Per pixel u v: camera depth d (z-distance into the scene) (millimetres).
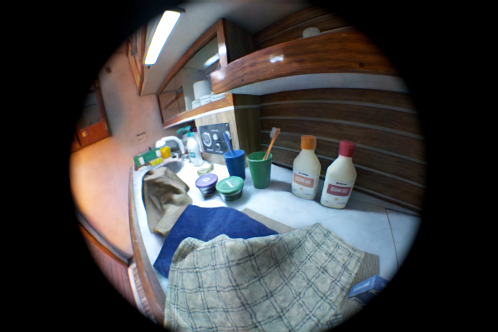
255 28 291
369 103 203
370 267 100
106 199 589
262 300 89
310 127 358
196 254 131
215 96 483
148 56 279
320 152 355
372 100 190
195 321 74
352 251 134
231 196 299
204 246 140
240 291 92
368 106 204
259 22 255
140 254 142
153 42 217
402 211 155
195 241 157
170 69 492
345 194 213
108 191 604
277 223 234
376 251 118
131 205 276
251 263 111
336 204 232
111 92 475
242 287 95
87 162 441
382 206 195
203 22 218
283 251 141
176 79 674
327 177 229
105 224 568
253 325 69
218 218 229
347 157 186
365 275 94
